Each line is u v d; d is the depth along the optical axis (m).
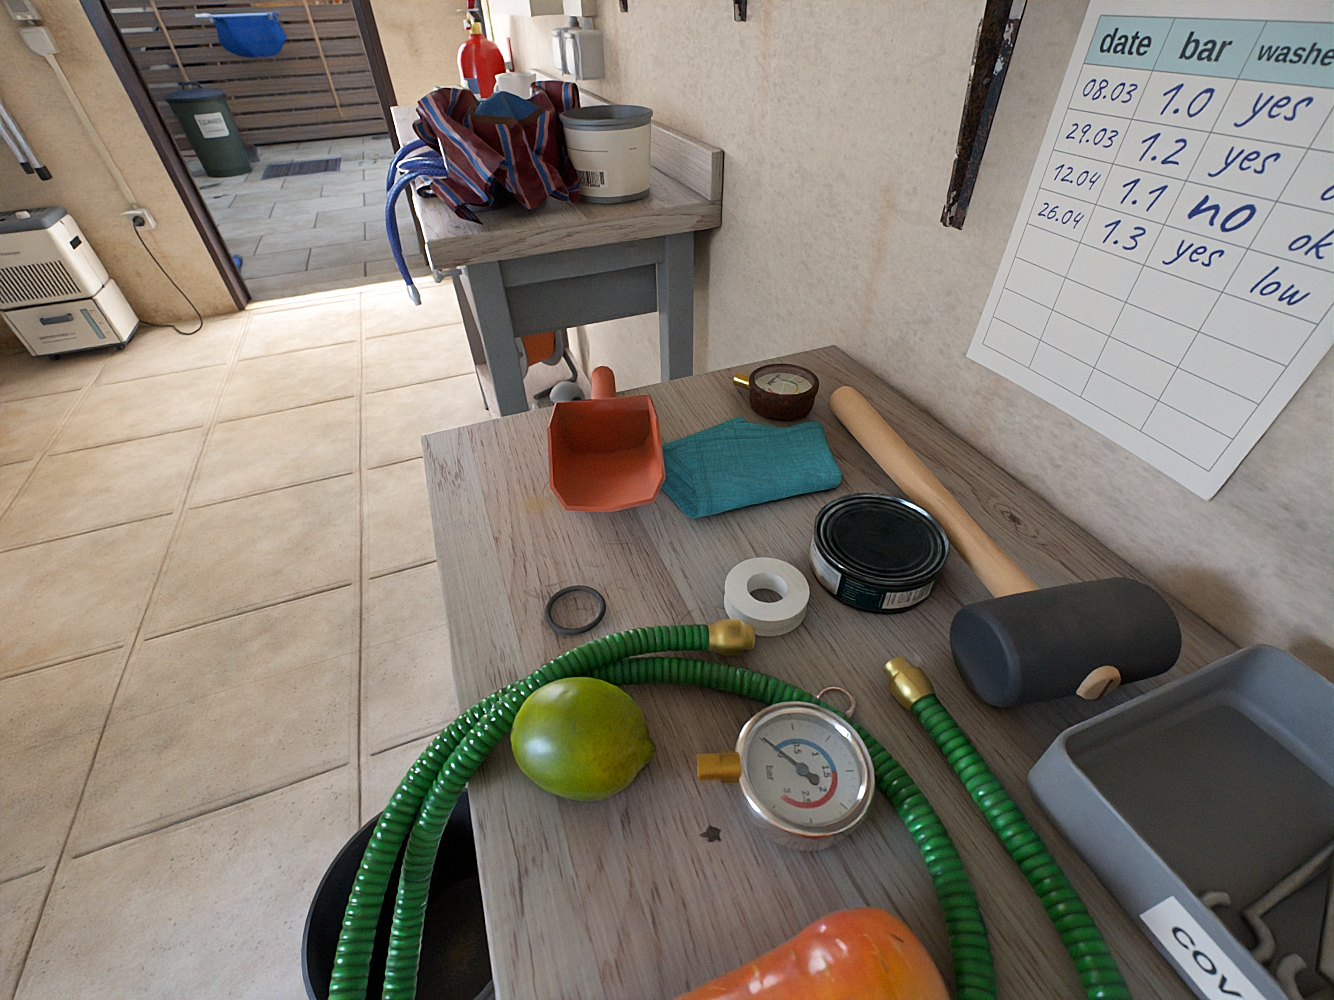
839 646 0.368
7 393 2.317
